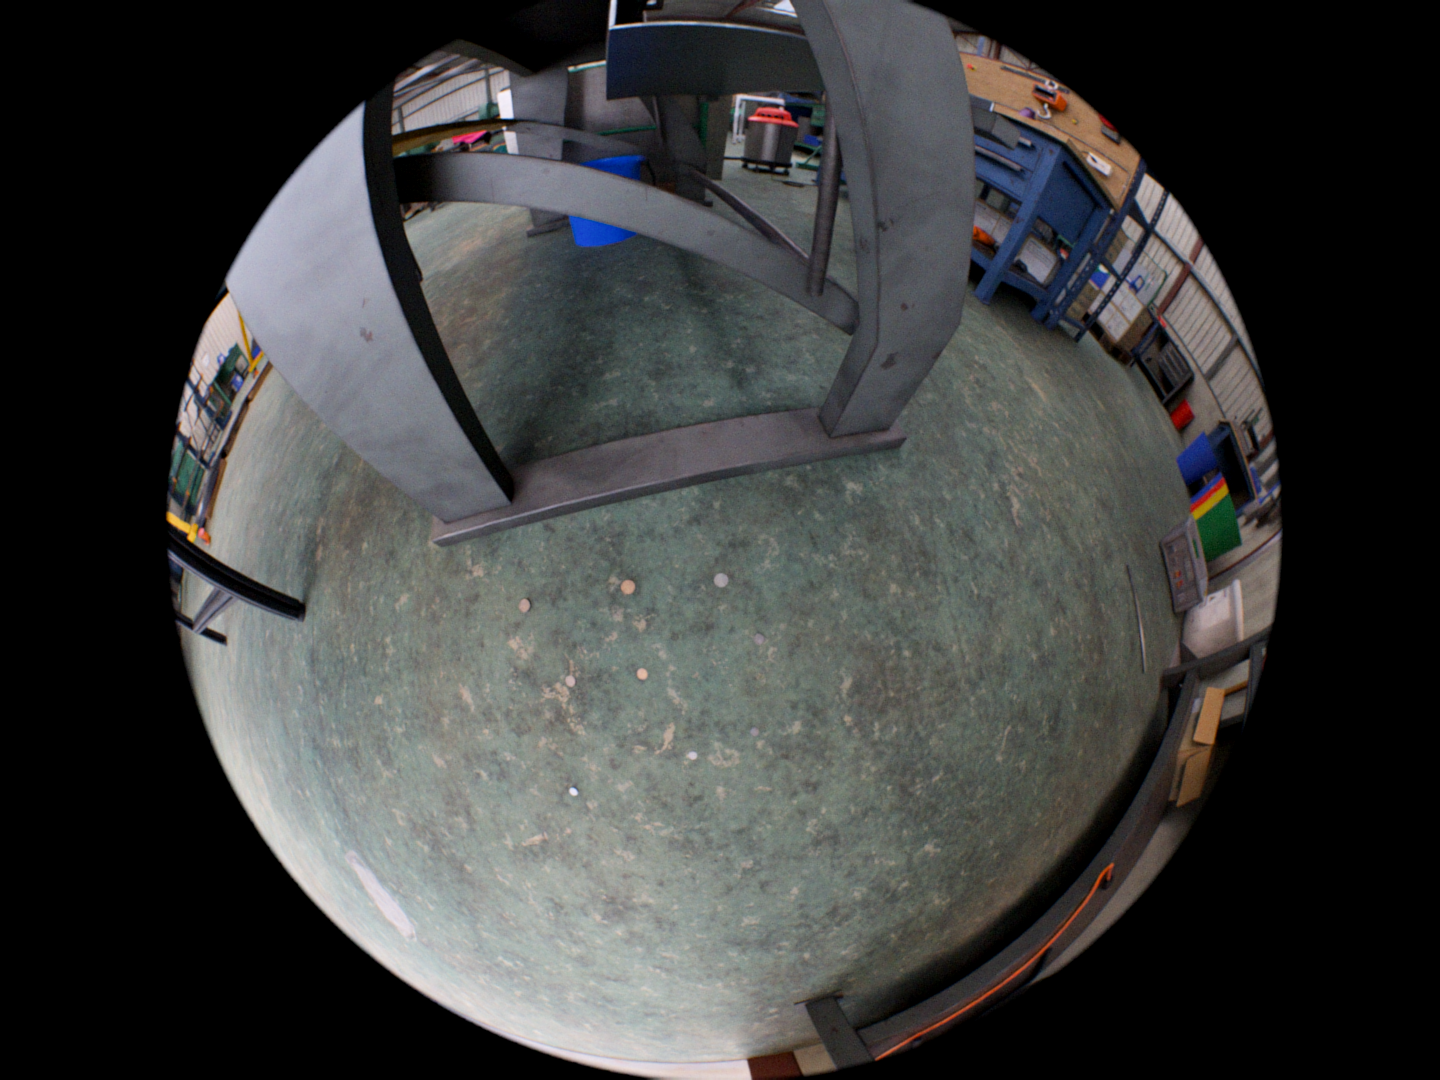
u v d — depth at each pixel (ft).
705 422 1.599
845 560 1.377
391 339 0.454
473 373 1.691
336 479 1.328
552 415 1.570
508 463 1.447
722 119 2.245
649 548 1.340
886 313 0.856
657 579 1.294
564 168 0.449
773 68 0.463
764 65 0.434
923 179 0.417
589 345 1.794
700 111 2.008
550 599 1.226
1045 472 1.737
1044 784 0.925
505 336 1.838
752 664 1.195
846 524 1.442
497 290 2.128
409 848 0.599
